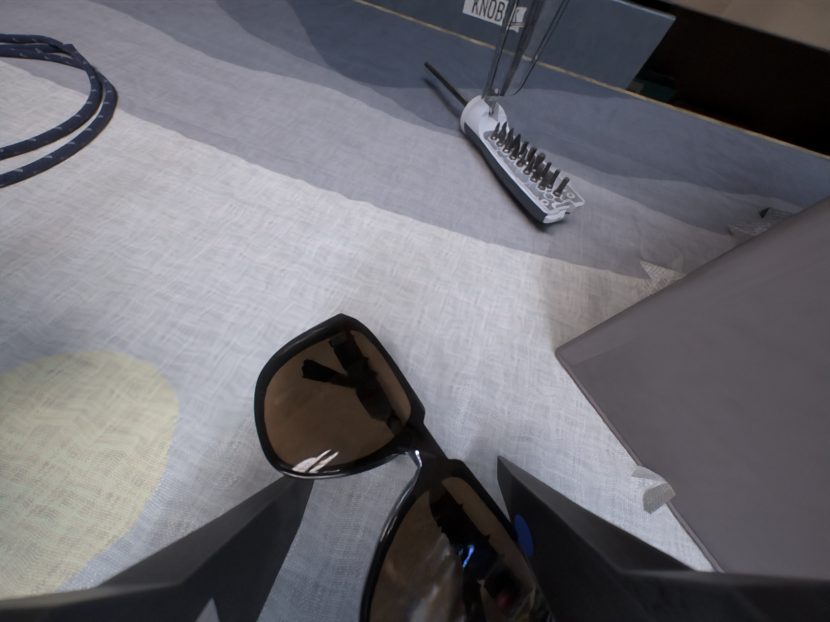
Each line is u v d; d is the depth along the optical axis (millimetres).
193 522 107
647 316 109
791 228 71
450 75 321
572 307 184
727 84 759
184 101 227
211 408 125
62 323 133
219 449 118
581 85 362
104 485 108
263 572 75
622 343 123
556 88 347
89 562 98
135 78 232
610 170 273
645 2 474
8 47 219
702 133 344
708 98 792
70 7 268
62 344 129
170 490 110
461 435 135
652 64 775
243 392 130
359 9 375
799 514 91
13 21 244
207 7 311
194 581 55
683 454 117
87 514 104
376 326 157
